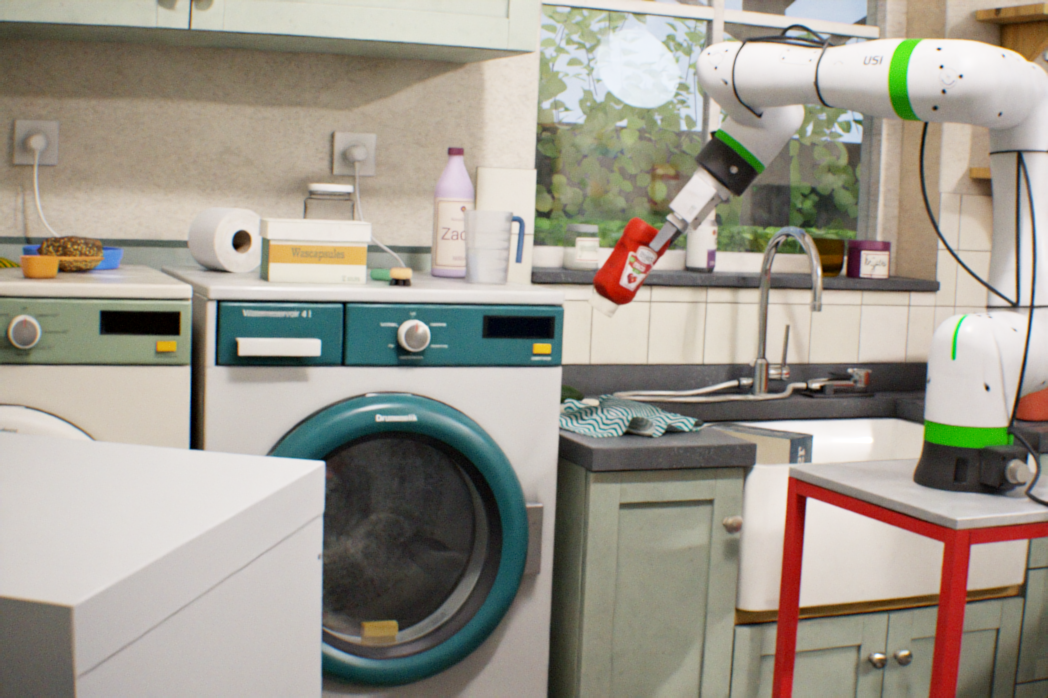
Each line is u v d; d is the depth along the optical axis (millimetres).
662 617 2716
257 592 1569
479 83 3143
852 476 2344
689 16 3520
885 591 2864
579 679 2661
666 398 3214
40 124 2797
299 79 2998
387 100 3072
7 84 2776
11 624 1131
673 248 6001
